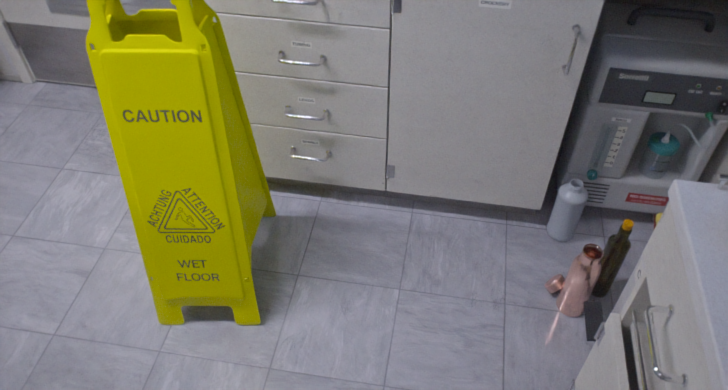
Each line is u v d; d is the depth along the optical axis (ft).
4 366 5.245
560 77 4.983
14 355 5.317
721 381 2.322
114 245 6.156
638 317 3.789
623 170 5.863
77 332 5.477
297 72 5.369
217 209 4.723
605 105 5.365
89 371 5.221
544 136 5.444
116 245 6.156
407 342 5.439
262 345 5.405
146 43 3.957
